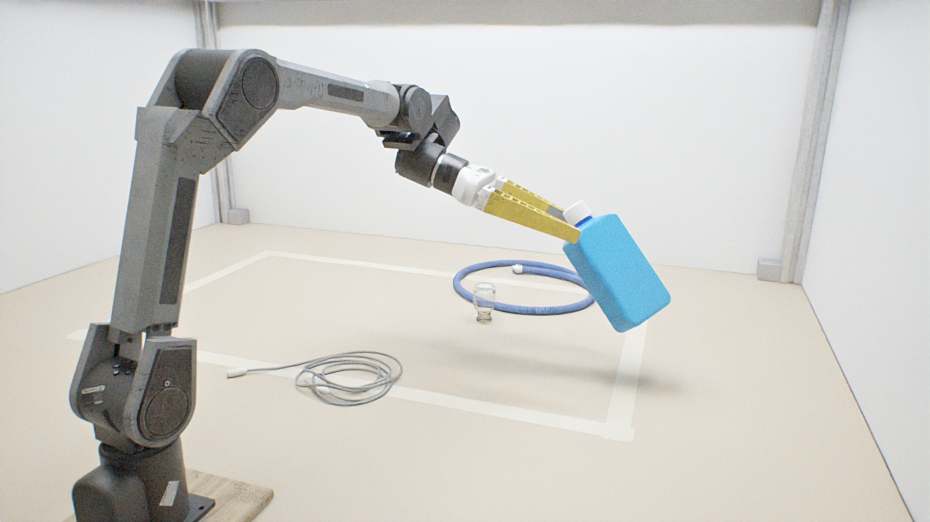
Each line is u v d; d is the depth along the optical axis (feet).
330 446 2.379
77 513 1.741
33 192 3.958
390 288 4.025
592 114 4.442
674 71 4.206
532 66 4.479
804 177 4.019
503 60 4.530
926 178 2.244
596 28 4.283
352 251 4.783
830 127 3.860
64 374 2.883
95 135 4.330
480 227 4.928
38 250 4.029
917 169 2.340
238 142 1.836
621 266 2.735
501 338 3.325
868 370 2.643
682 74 4.196
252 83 1.842
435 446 2.389
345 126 5.050
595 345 3.259
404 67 4.769
